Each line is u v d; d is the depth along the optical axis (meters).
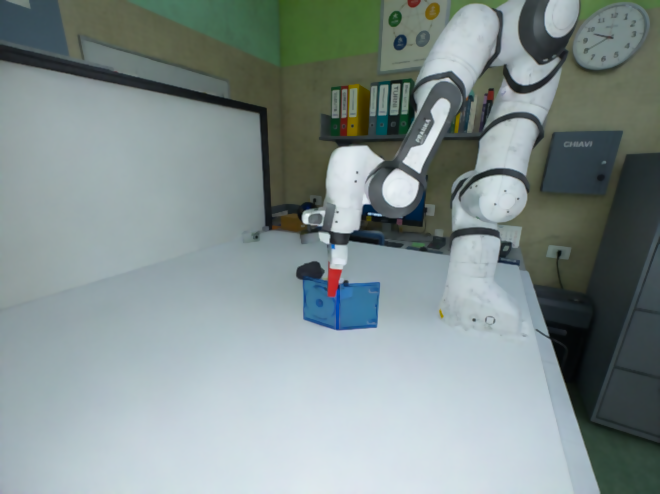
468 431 0.473
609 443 1.414
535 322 0.802
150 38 1.596
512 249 1.890
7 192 0.800
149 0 1.566
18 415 0.491
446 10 1.868
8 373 0.585
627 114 1.614
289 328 0.753
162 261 1.224
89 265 0.996
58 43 1.134
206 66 1.912
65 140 0.891
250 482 0.394
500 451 0.441
